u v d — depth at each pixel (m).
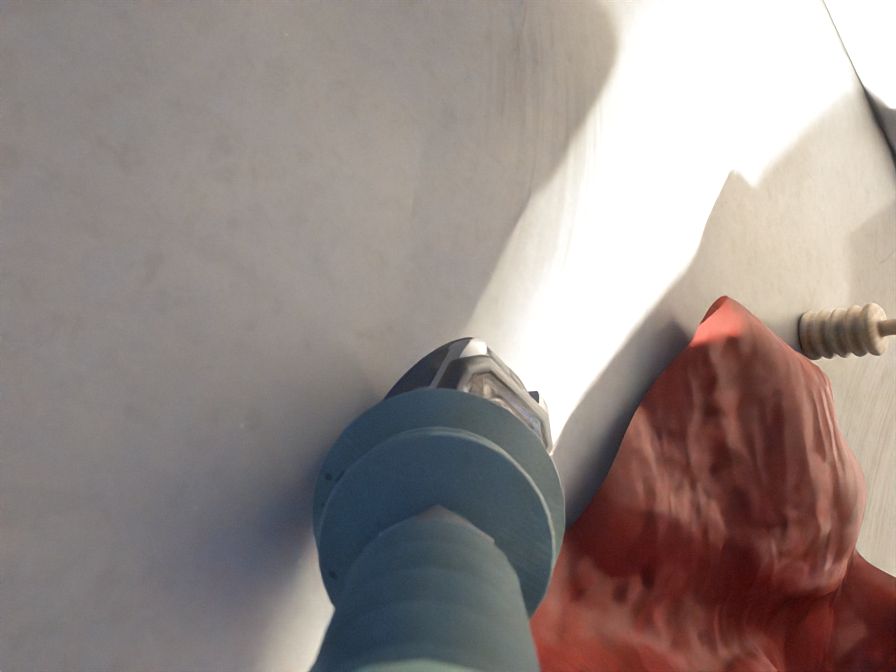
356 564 0.059
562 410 0.186
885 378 0.324
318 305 0.144
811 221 0.292
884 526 0.307
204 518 0.125
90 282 0.117
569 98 0.201
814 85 0.307
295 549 0.135
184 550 0.122
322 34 0.151
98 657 0.113
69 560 0.111
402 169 0.161
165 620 0.119
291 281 0.140
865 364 0.312
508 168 0.183
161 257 0.125
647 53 0.228
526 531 0.073
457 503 0.072
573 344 0.192
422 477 0.073
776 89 0.284
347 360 0.147
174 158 0.128
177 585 0.121
